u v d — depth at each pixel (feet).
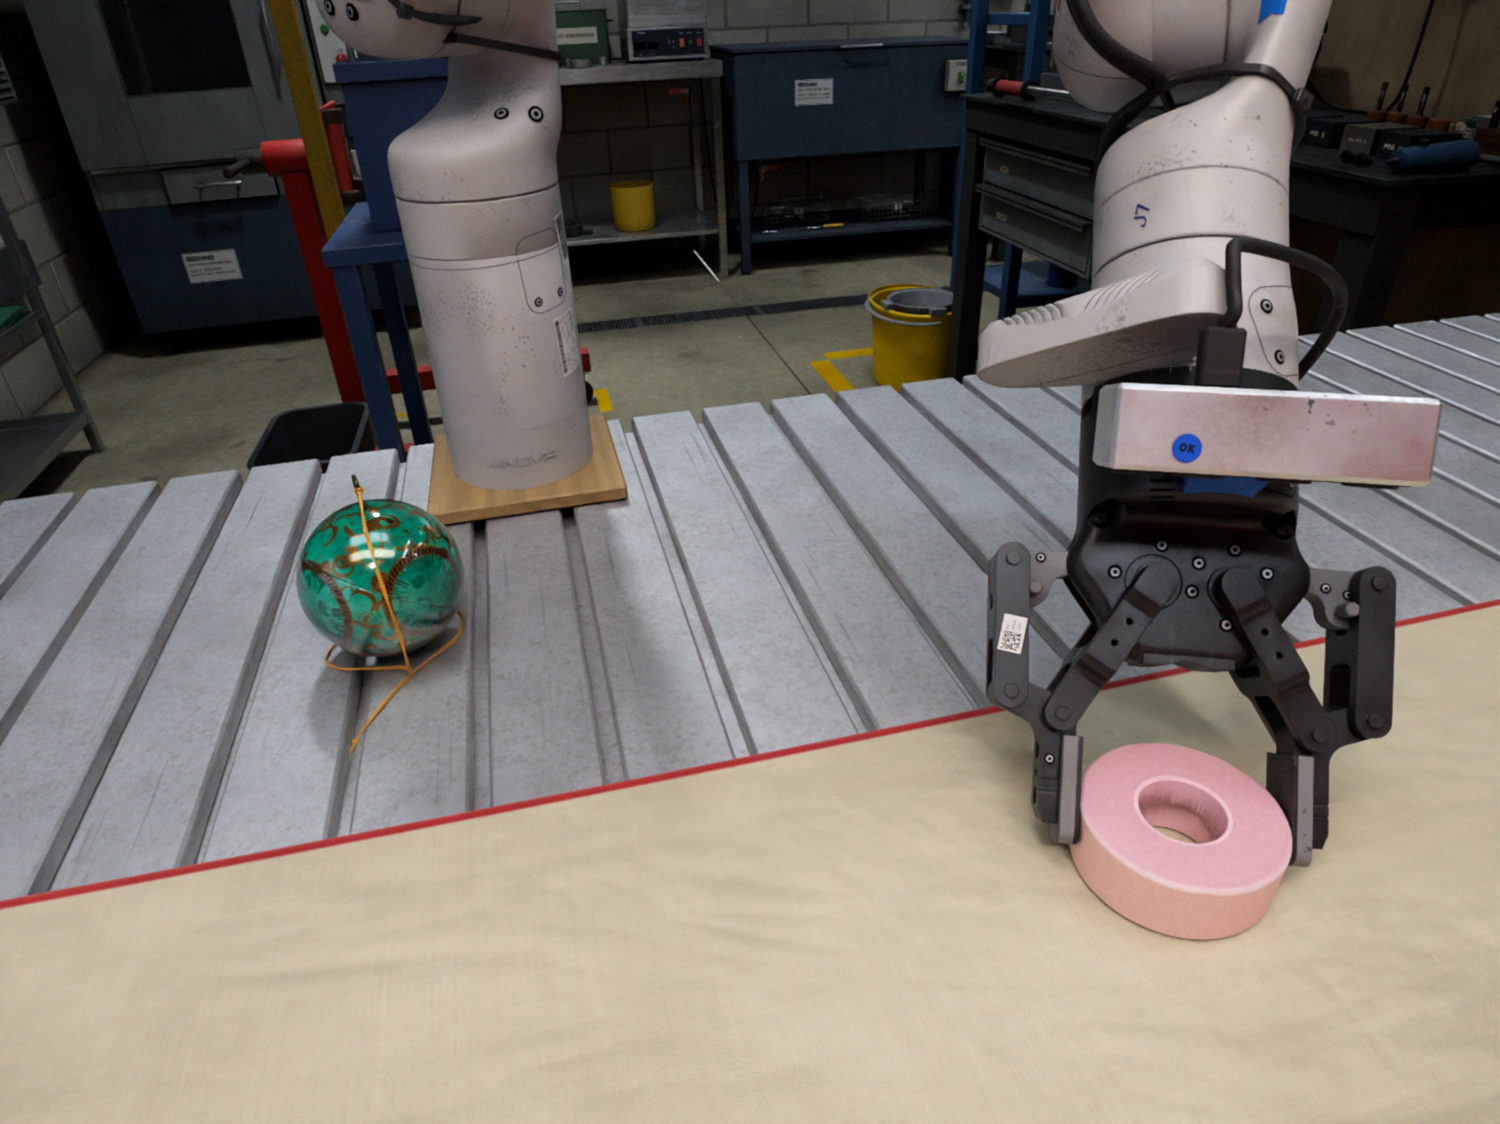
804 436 2.132
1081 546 1.080
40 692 1.408
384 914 1.039
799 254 14.958
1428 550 1.626
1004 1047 0.883
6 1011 0.941
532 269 1.678
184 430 9.492
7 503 1.982
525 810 1.169
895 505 1.833
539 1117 0.841
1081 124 6.247
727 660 1.425
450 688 1.388
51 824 1.171
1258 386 0.999
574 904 1.044
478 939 1.008
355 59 4.864
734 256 14.984
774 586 1.598
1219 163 1.044
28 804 1.203
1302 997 0.913
